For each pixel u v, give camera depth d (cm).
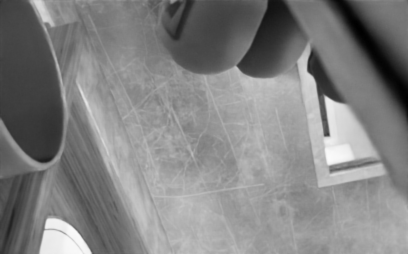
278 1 6.6
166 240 92.4
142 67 76.1
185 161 85.0
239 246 95.0
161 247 87.9
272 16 6.6
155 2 71.2
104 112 72.7
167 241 93.3
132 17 72.2
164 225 91.9
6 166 22.1
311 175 87.2
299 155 85.0
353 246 95.7
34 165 22.5
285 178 87.4
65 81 36.9
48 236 40.9
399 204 90.9
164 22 6.0
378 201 90.5
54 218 41.6
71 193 51.6
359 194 89.6
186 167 85.6
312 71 7.7
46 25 43.7
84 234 52.6
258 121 81.5
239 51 5.9
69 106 36.3
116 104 79.4
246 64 7.0
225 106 79.9
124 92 78.1
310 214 91.6
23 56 27.5
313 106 80.1
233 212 90.9
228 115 80.7
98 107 70.6
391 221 92.9
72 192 51.9
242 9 5.6
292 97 79.4
